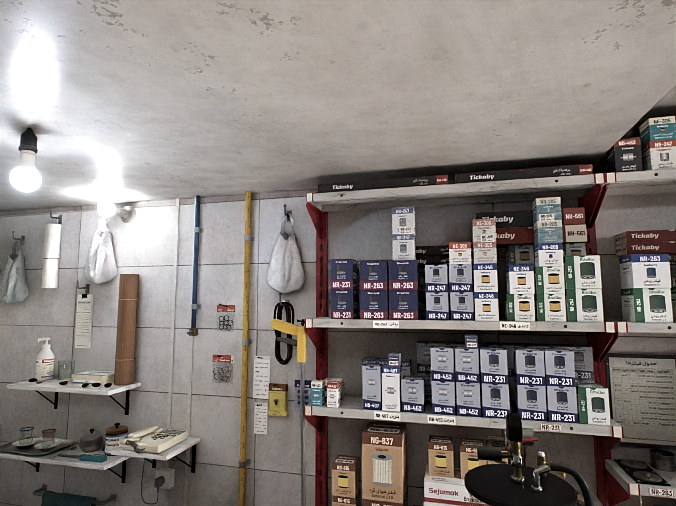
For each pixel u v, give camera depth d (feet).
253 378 6.056
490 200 5.410
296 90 3.251
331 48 2.707
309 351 5.910
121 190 6.221
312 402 5.070
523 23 2.464
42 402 6.987
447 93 3.303
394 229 5.070
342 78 3.075
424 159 4.864
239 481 5.845
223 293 6.348
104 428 6.631
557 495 3.228
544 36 2.586
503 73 3.011
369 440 4.903
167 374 6.446
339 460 5.056
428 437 5.388
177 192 6.344
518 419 3.447
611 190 5.065
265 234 6.270
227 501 5.987
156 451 5.508
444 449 4.793
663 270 4.267
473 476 3.577
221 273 6.392
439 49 2.720
